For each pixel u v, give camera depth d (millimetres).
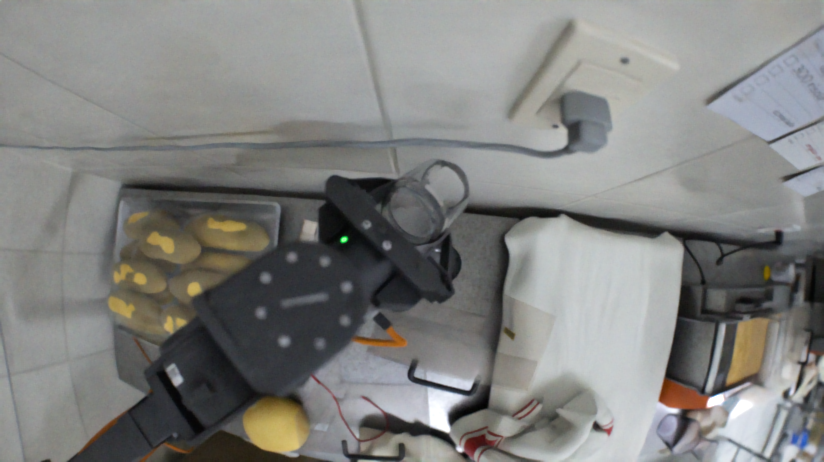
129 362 598
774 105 89
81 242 511
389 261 225
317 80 194
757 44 62
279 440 505
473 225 631
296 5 117
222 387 145
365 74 186
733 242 679
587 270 516
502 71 167
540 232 530
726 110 121
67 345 419
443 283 244
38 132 196
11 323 228
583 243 522
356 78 191
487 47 146
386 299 221
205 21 117
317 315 132
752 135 135
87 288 530
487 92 195
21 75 77
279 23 130
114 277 500
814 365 425
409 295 228
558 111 189
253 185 622
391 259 202
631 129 201
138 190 642
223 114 247
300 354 121
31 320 301
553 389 497
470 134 274
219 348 160
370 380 603
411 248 210
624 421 486
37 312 327
